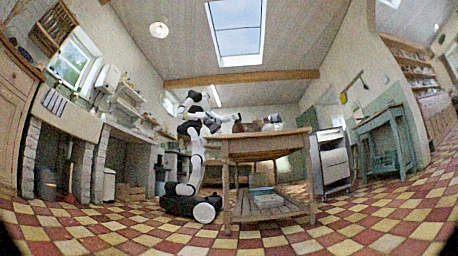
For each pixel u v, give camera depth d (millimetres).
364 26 1399
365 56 1539
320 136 1504
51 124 507
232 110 4917
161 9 1798
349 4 1556
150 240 523
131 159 1846
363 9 1296
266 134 1033
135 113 2058
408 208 236
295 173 3734
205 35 2349
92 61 1496
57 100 576
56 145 734
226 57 3243
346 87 2125
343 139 1460
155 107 3004
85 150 831
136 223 708
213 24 2464
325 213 833
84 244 204
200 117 1378
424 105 947
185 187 1310
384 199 544
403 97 904
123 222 646
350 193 1100
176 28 2160
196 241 627
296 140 1014
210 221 976
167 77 3359
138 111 2233
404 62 1667
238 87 3879
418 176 442
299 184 2881
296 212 765
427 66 1430
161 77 3342
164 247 485
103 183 976
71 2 715
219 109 4980
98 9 1266
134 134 1541
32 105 350
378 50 1244
